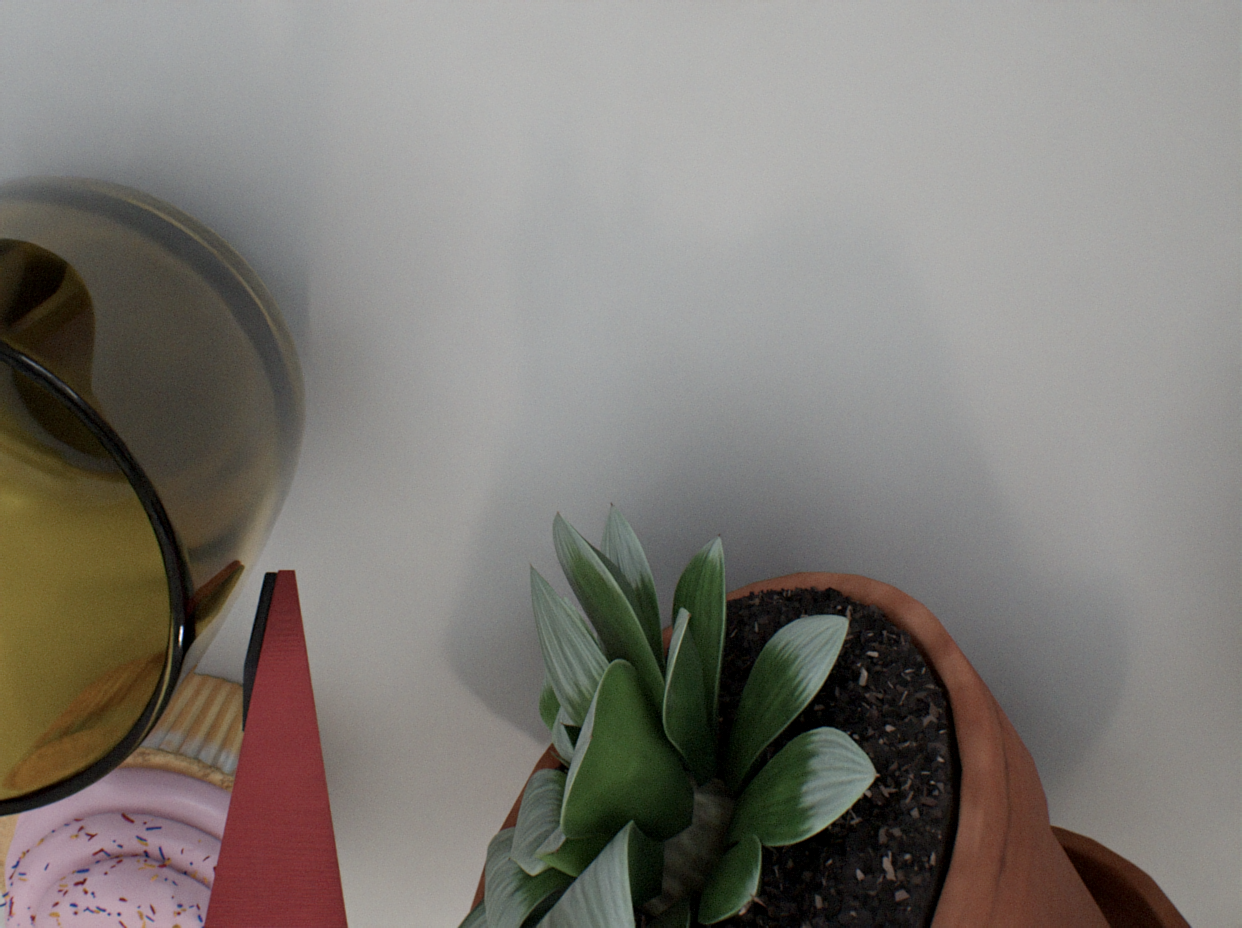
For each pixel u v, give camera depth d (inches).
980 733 6.81
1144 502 9.20
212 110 8.62
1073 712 9.89
